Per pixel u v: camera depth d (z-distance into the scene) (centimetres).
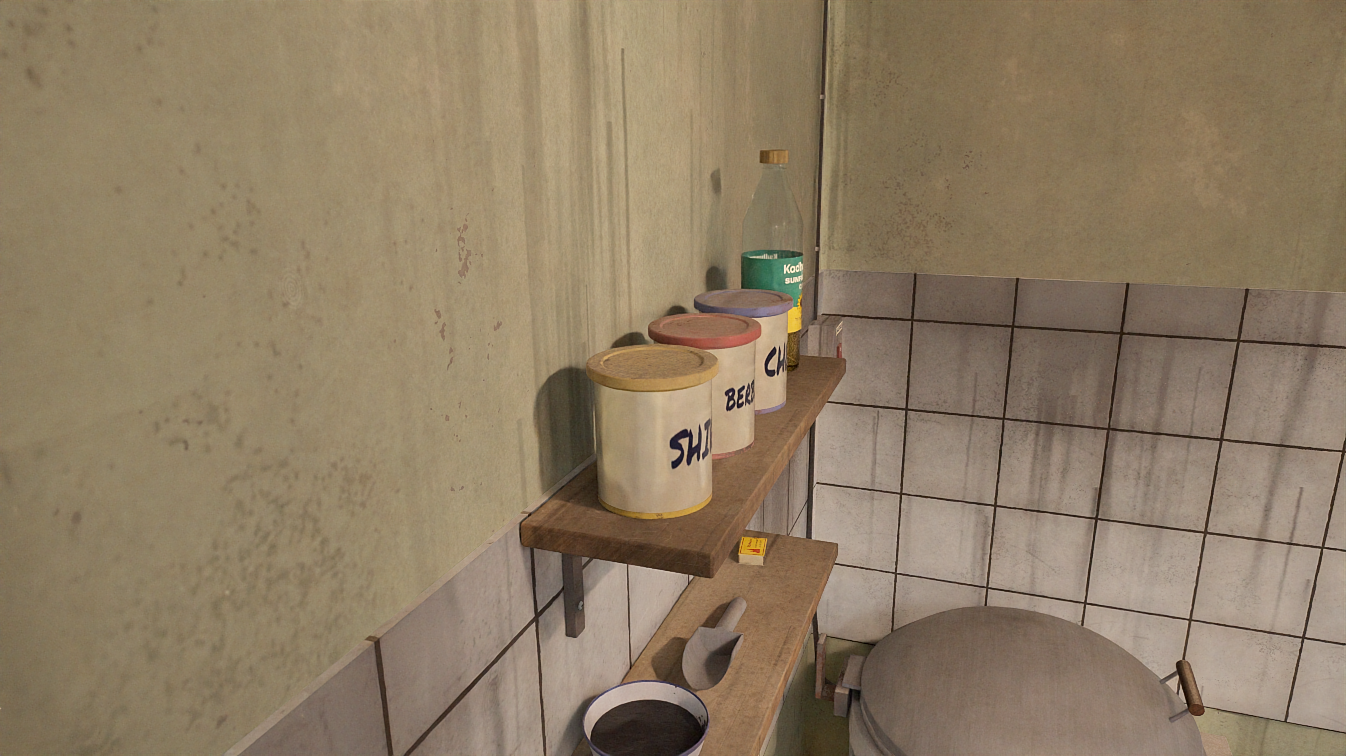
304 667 52.0
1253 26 153.8
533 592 76.7
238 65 43.9
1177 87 160.1
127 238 39.1
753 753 86.9
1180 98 160.4
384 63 54.0
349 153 51.8
